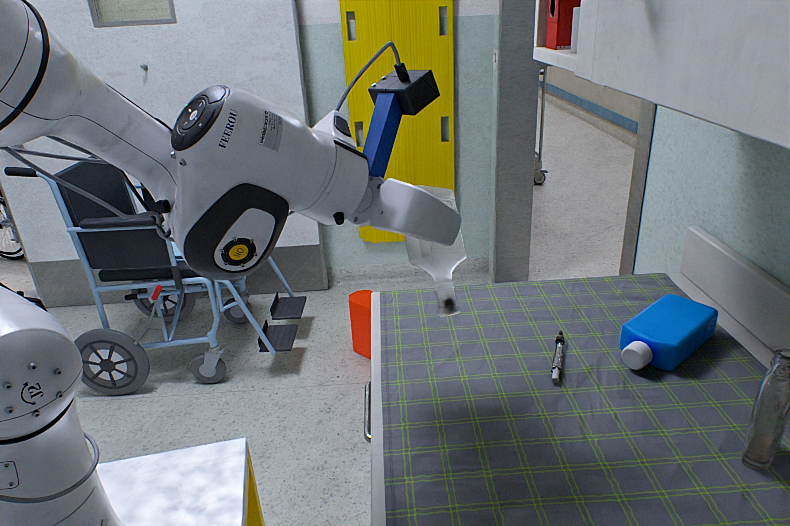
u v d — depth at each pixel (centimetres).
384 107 61.8
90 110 49.5
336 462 184.6
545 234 352.7
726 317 86.9
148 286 208.4
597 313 89.7
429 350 82.5
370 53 253.1
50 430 51.7
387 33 250.0
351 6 244.9
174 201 53.8
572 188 433.8
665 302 83.1
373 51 252.8
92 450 195.5
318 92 262.5
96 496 60.7
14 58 36.6
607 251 324.9
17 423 44.8
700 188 96.9
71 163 263.5
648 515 54.6
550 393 72.1
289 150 50.9
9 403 43.6
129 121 52.9
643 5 45.0
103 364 215.4
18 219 273.7
